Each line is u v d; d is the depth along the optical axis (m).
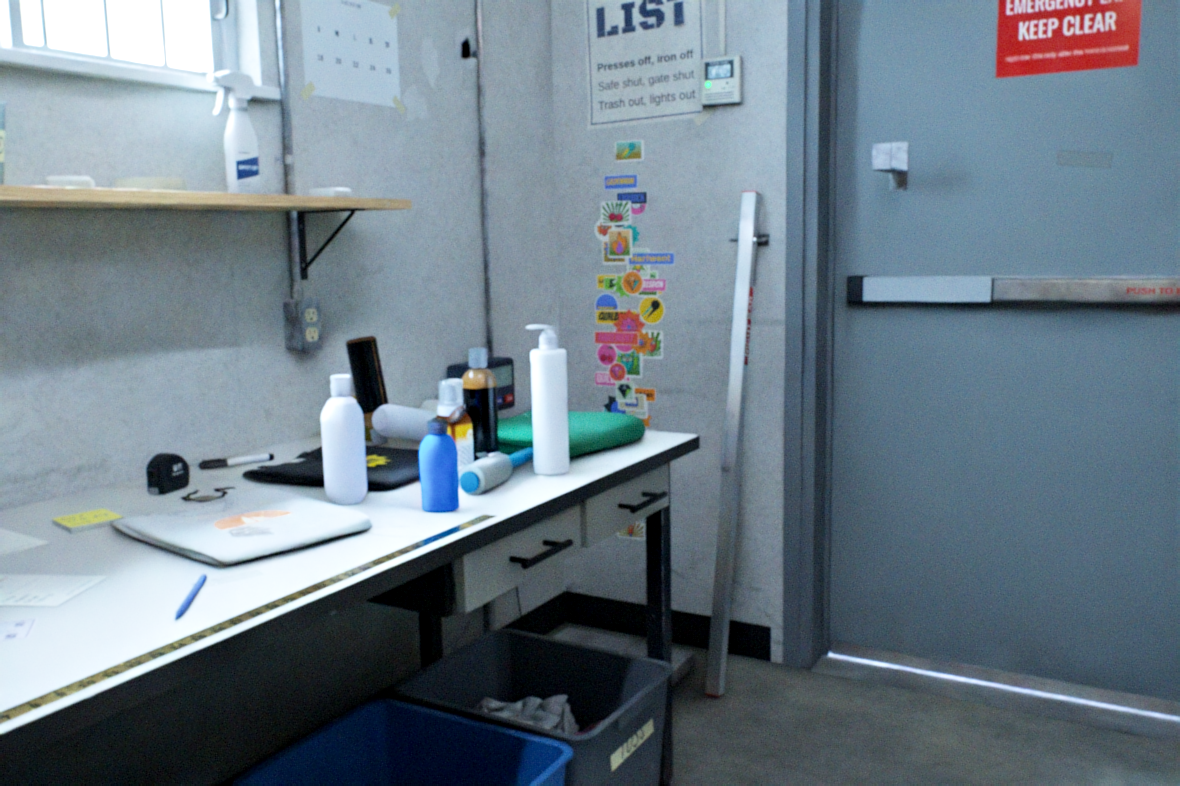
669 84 2.772
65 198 1.476
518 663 2.328
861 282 2.642
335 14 2.194
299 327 2.098
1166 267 2.349
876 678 2.718
